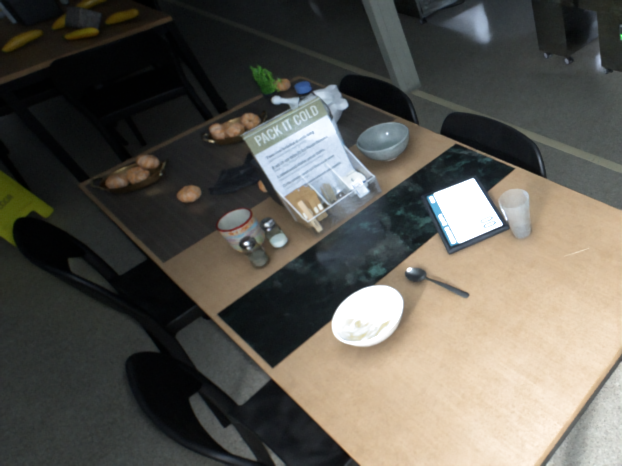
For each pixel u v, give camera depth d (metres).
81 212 2.830
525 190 1.518
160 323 1.563
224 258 1.416
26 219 1.560
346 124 1.877
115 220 1.580
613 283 1.237
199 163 1.771
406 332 1.184
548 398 1.037
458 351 1.135
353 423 1.033
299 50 4.172
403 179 1.608
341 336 1.137
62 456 1.801
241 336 1.213
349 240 1.422
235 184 1.627
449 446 0.983
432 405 1.047
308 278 1.331
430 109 3.318
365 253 1.380
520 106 3.250
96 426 1.875
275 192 1.504
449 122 1.793
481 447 0.976
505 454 0.963
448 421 1.019
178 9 5.169
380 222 1.466
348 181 1.549
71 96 2.544
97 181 1.744
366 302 1.218
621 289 1.222
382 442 1.000
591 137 2.937
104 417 1.899
